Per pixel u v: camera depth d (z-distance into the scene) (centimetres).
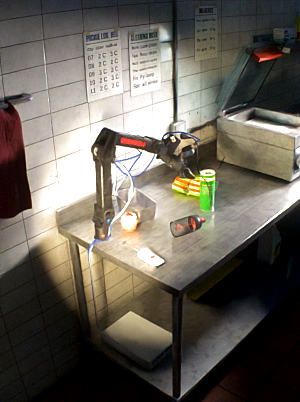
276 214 201.9
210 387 224.3
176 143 192.3
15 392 208.1
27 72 165.1
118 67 198.2
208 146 265.5
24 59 162.2
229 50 257.4
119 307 250.7
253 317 235.8
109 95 199.4
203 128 260.2
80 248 214.6
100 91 194.8
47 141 182.3
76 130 191.9
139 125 220.0
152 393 222.5
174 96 232.9
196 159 260.2
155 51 212.3
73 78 182.2
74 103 186.7
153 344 213.3
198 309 244.3
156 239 186.9
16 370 204.8
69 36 173.9
